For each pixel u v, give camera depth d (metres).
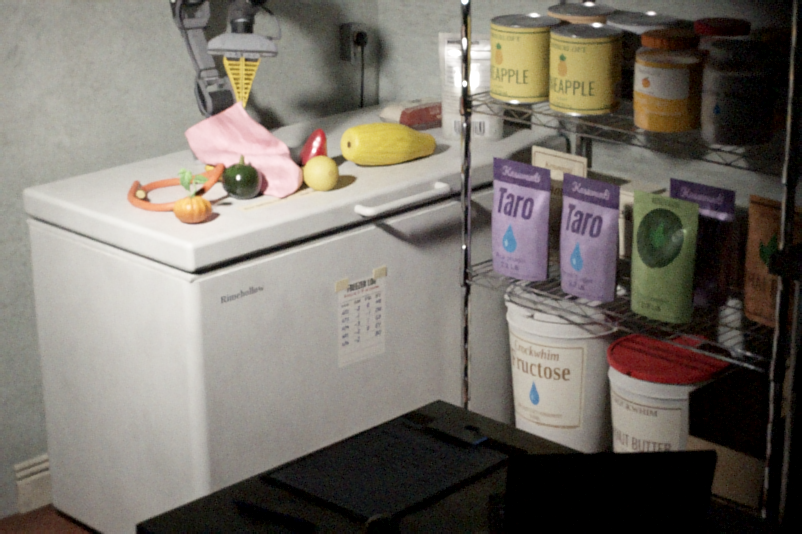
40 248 3.934
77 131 4.113
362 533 2.279
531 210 3.938
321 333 3.864
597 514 2.064
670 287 3.686
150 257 3.634
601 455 2.004
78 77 4.081
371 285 3.947
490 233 4.215
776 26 3.858
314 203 3.795
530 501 2.043
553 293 4.162
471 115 3.959
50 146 4.066
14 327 4.103
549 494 2.036
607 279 3.825
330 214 3.794
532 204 3.937
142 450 3.829
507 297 4.120
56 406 4.050
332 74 4.680
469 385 4.168
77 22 4.044
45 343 4.018
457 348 4.219
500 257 4.013
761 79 3.442
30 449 4.216
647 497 2.047
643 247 3.718
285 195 3.834
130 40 4.167
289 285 3.759
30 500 4.230
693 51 3.722
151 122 4.269
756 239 3.683
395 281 4.004
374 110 4.635
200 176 3.659
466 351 4.136
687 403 3.849
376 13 4.750
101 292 3.795
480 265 4.214
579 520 2.070
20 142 4.002
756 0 3.879
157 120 4.281
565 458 2.000
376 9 4.747
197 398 3.646
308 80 4.621
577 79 3.726
